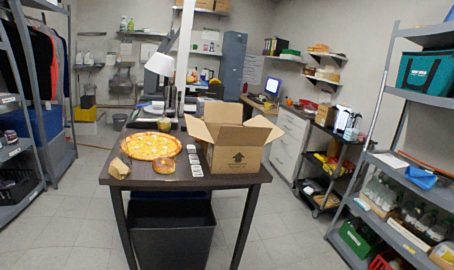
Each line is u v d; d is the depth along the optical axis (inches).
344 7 75.75
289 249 60.32
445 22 31.97
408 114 52.38
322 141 89.38
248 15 136.94
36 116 58.25
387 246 55.25
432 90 34.95
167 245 38.63
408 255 36.18
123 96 134.86
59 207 57.67
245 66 150.60
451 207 30.53
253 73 154.25
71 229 51.15
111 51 121.09
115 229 56.93
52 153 67.85
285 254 58.24
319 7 92.19
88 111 113.45
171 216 46.04
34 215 51.81
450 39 38.14
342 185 81.07
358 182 72.55
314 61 100.59
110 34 116.72
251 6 134.77
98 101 130.51
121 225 31.13
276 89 125.41
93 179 77.79
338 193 80.91
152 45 123.50
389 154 52.58
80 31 109.19
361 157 53.22
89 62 113.15
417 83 37.77
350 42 75.55
